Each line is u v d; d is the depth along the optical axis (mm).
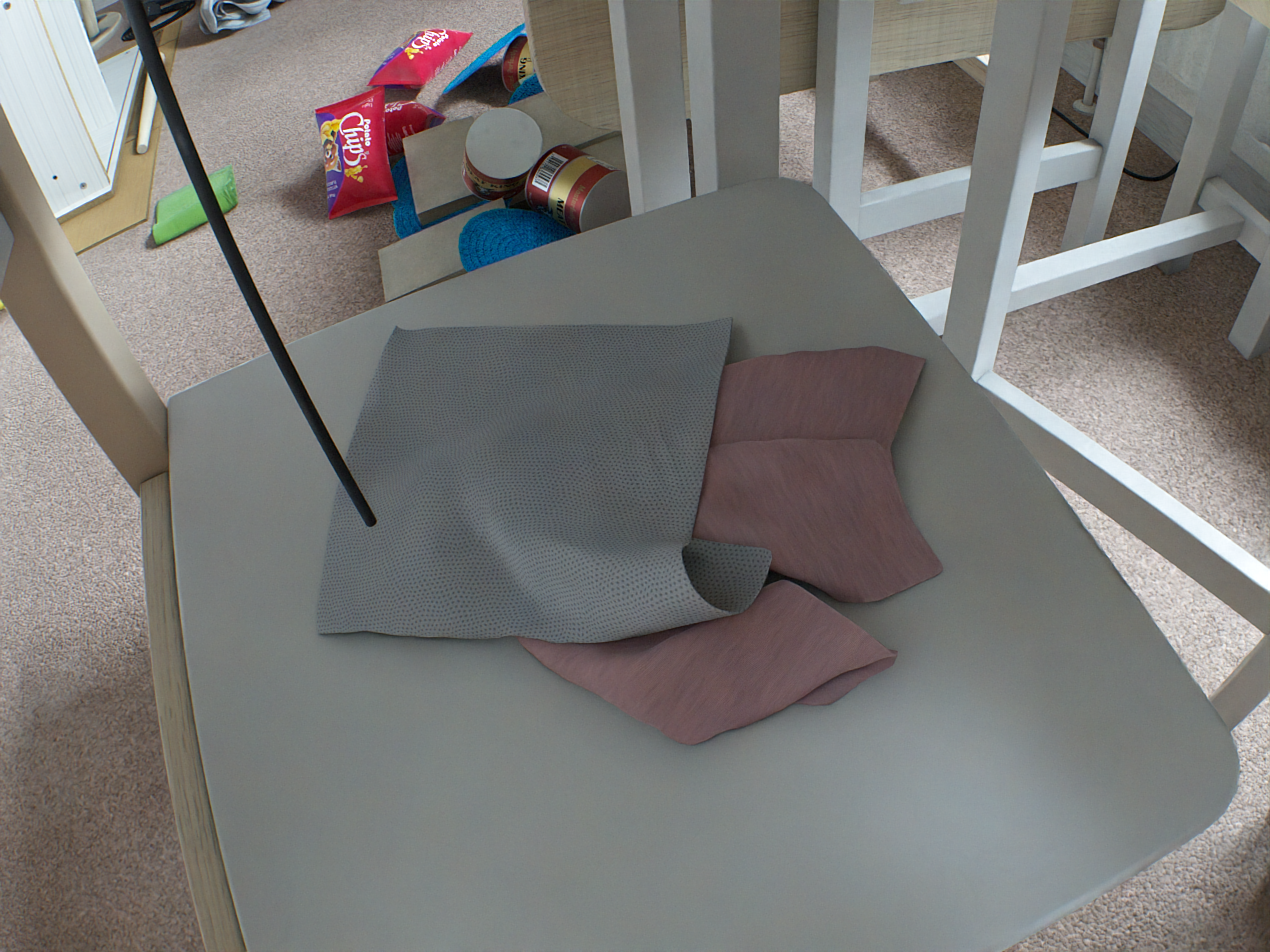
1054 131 1345
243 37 1615
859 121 807
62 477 953
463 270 1100
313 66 1499
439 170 1189
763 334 460
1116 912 714
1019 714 350
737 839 322
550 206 1110
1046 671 360
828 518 387
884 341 458
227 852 305
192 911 677
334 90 1437
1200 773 334
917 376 439
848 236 503
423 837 316
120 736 769
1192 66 1101
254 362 451
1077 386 1045
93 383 369
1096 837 321
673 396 414
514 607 357
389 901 301
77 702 785
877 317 468
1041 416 752
